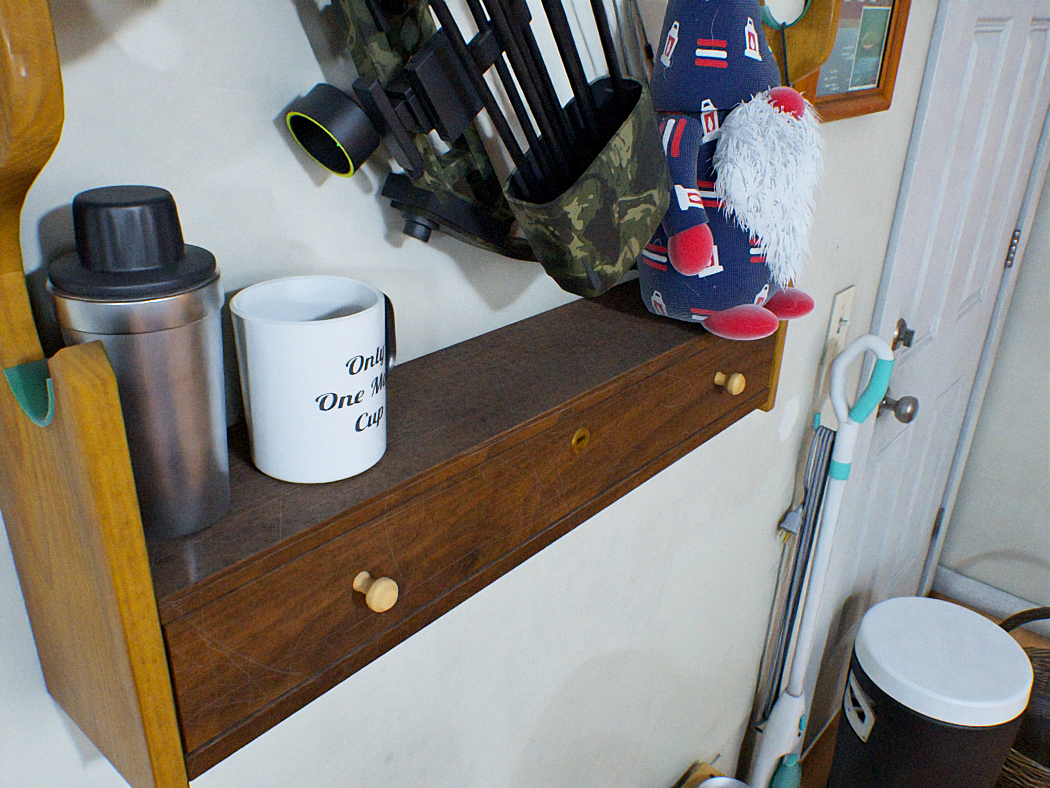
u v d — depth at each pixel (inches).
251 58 19.05
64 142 16.67
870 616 69.23
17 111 11.47
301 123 19.95
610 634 41.55
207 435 16.62
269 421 18.38
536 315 29.47
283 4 19.24
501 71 20.13
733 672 57.57
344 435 18.68
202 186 19.07
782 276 27.30
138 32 17.09
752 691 62.18
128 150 17.62
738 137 25.04
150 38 17.30
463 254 26.00
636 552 41.05
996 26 60.16
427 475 19.91
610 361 26.02
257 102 19.46
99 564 14.67
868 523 73.64
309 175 21.07
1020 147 75.95
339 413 18.39
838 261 49.81
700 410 29.99
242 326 17.73
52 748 20.39
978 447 96.53
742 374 31.79
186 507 16.83
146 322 14.83
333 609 18.89
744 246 26.74
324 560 18.24
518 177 21.90
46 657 18.93
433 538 20.82
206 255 16.16
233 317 17.99
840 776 71.29
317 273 22.12
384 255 23.65
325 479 18.92
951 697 61.46
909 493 82.01
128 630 15.00
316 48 20.19
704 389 29.74
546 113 20.75
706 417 30.53
